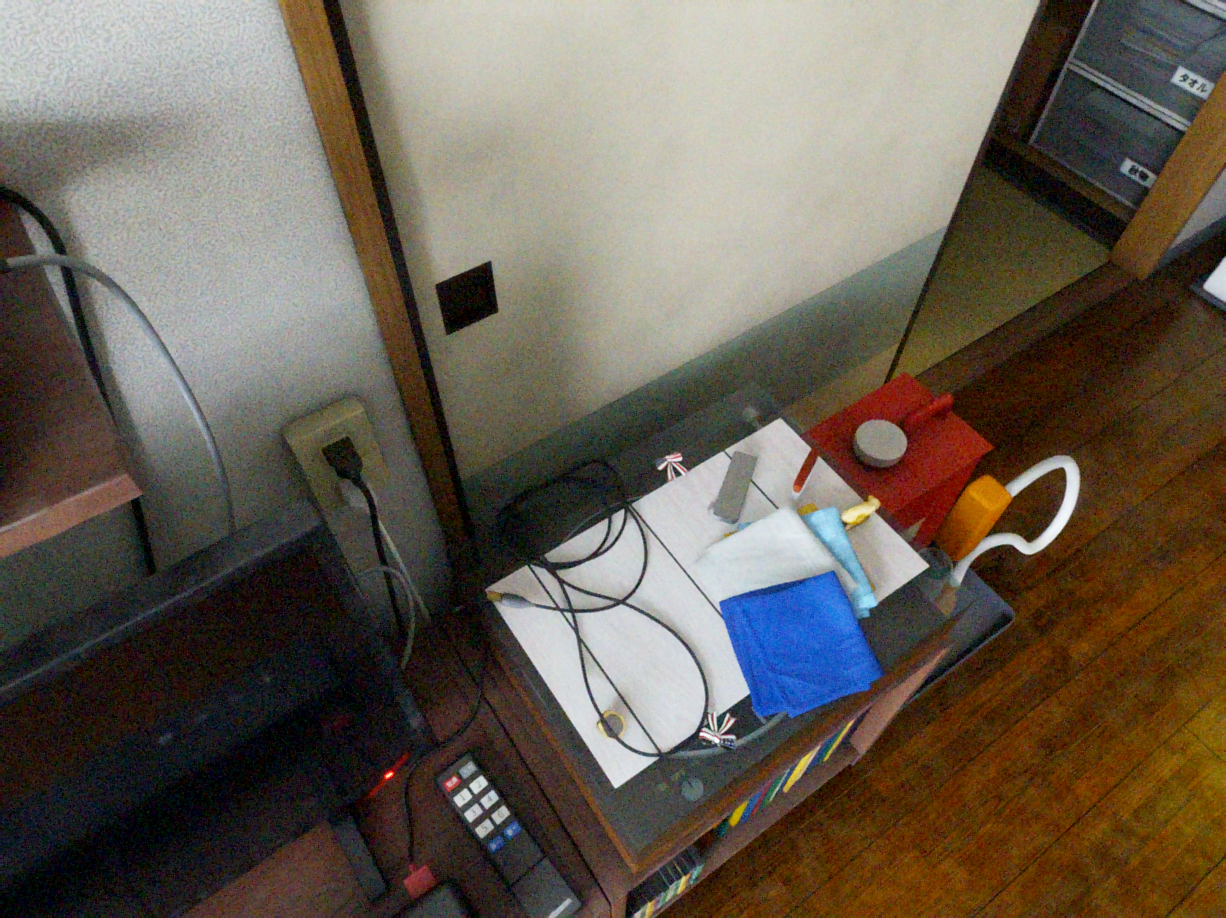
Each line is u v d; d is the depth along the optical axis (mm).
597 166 791
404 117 643
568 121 735
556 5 652
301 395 748
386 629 1112
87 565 742
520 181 750
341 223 651
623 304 958
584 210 820
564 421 1053
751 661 825
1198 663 1466
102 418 410
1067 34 2068
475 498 1055
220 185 577
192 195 571
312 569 537
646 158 820
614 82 735
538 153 740
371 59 598
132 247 572
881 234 1190
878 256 1229
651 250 921
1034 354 1870
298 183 609
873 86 949
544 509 1174
